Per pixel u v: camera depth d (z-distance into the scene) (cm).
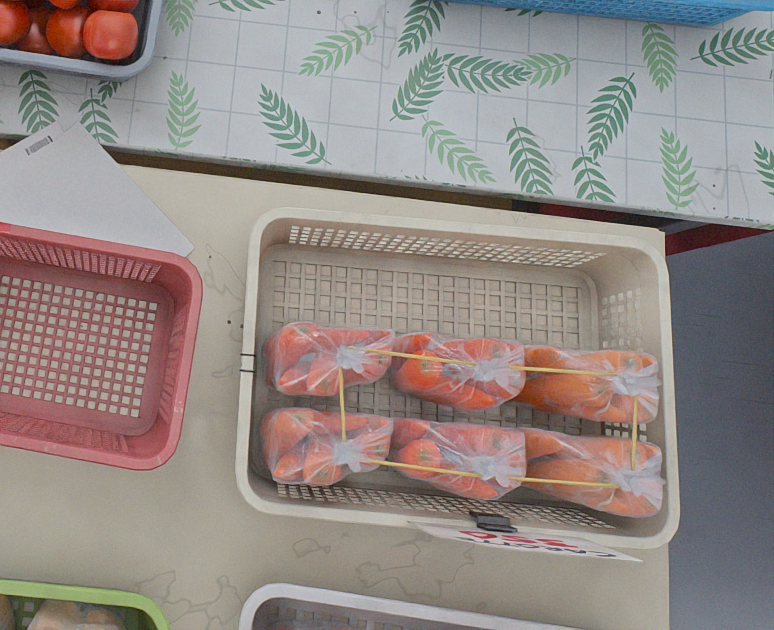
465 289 104.9
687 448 162.6
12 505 99.9
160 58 112.0
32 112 110.5
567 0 107.9
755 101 110.2
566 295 104.6
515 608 97.2
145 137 109.6
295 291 105.0
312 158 108.9
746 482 161.2
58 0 100.8
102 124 110.0
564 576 97.9
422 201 107.7
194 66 111.7
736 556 158.4
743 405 164.3
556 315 104.1
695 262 170.4
